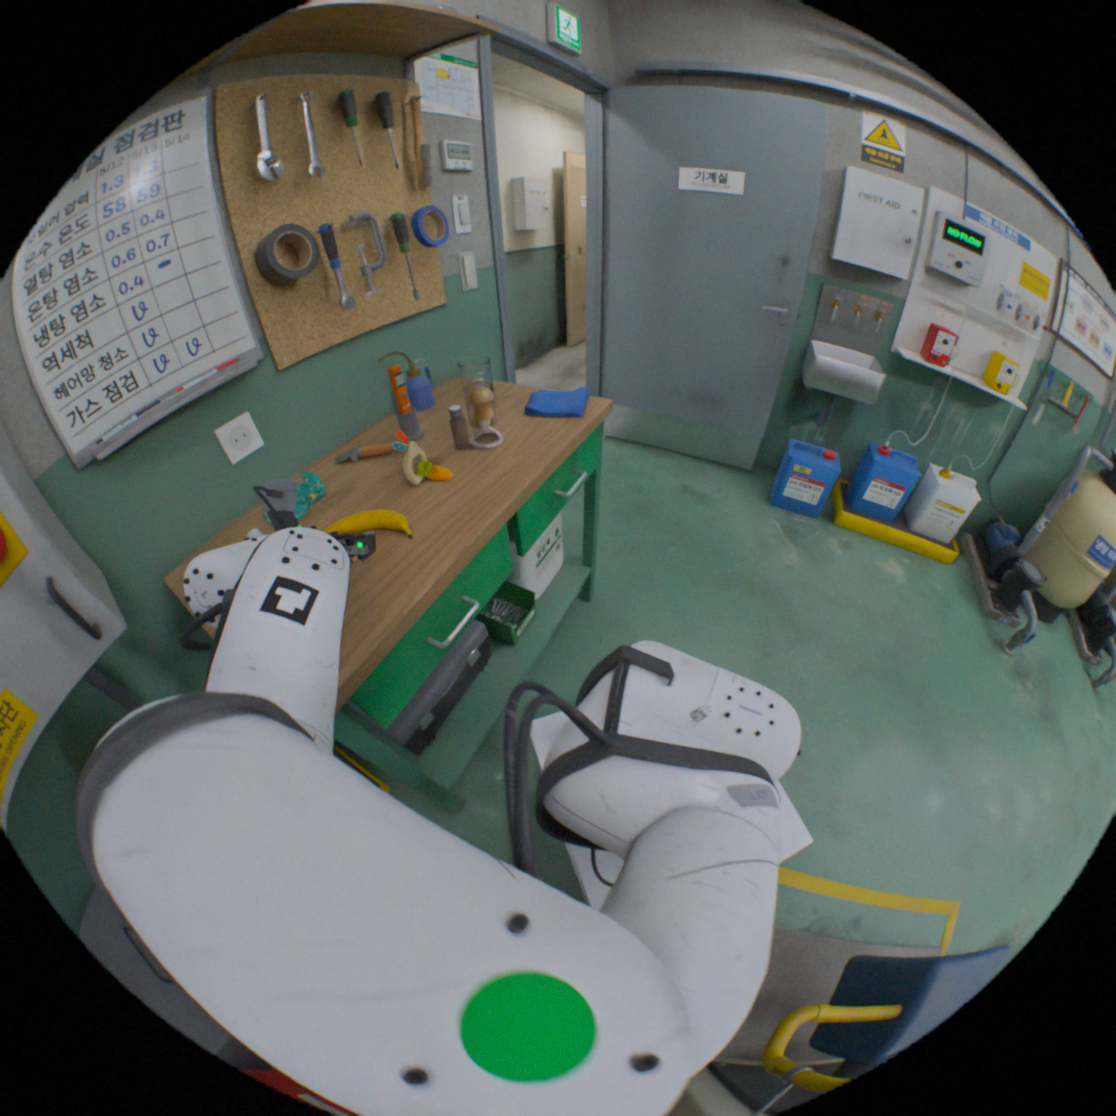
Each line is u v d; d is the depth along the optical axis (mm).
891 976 313
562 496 952
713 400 2089
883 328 1456
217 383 553
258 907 51
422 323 998
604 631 1529
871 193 995
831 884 814
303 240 563
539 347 3847
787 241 1359
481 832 1023
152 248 357
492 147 869
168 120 199
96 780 54
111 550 492
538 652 1230
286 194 511
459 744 1018
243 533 686
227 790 74
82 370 346
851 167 958
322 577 256
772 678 1340
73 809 390
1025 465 1369
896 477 1639
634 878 152
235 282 526
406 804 1077
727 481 2219
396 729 876
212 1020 228
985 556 1577
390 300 861
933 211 936
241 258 512
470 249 1026
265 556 245
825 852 890
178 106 187
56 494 371
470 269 1049
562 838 222
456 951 56
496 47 688
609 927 72
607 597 1648
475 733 1041
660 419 2326
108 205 230
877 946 588
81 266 256
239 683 182
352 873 67
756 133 1058
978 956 197
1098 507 874
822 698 1261
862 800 981
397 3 211
